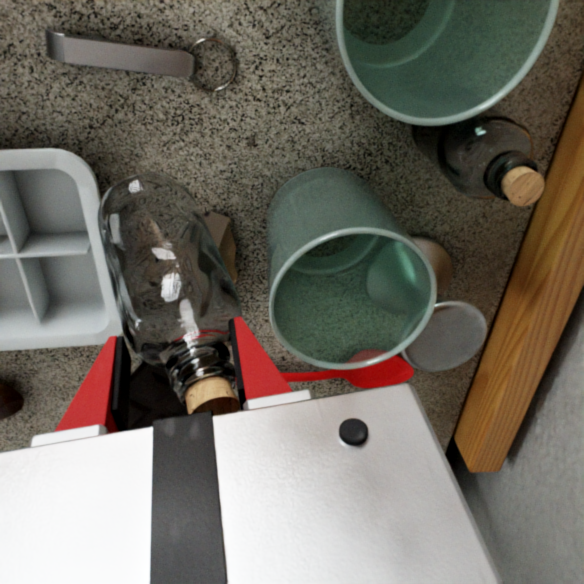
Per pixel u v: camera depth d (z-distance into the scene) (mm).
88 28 263
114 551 99
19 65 269
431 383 422
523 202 228
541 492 404
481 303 384
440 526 99
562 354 385
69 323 326
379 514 102
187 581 92
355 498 104
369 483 106
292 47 278
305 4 268
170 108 288
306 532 100
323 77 288
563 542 379
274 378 155
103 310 334
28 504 106
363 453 112
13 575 96
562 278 335
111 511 104
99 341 325
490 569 93
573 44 292
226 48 275
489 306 386
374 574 94
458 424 454
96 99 281
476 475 503
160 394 387
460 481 537
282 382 153
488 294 380
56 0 255
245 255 342
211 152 303
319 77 287
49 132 288
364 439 113
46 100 279
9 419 395
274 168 312
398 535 98
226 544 99
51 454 115
